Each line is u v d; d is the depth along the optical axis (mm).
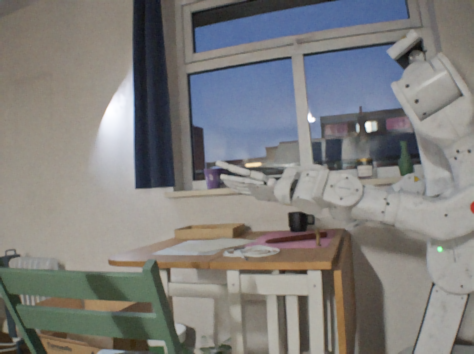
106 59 2228
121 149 2175
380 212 806
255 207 1894
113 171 2192
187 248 1417
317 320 1073
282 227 1845
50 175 2368
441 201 739
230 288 1167
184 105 2183
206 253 1294
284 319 1710
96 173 2236
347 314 1115
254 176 929
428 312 930
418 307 1615
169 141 2014
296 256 1129
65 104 2334
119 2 2207
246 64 2079
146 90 2073
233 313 1162
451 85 728
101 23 2250
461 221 715
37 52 2441
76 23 2323
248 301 1898
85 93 2278
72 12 2340
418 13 1753
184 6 2207
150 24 2000
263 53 2024
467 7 1547
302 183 889
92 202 2243
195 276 2001
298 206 908
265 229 1874
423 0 1734
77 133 2293
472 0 1537
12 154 2503
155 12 2051
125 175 2162
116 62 2201
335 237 1444
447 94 741
